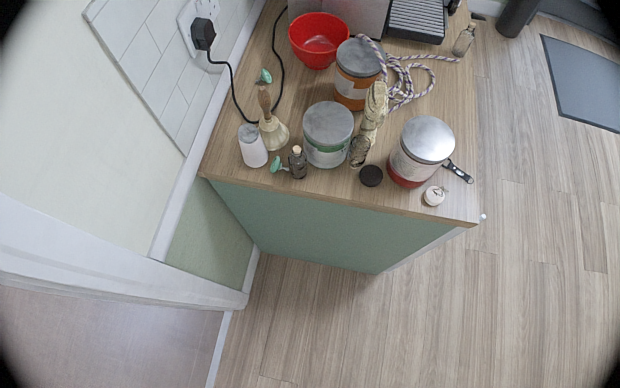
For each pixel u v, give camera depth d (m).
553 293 1.429
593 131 1.806
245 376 1.298
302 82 0.760
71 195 0.342
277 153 0.684
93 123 0.356
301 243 1.139
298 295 1.430
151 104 0.458
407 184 0.634
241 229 1.140
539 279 1.456
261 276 1.461
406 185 0.639
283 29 0.831
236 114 0.722
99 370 1.285
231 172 0.666
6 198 0.240
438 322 1.387
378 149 0.690
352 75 0.621
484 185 1.648
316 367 1.316
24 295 1.396
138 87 0.418
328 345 1.350
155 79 0.453
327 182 0.658
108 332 1.350
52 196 0.314
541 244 1.524
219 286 0.945
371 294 1.434
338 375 1.304
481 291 1.438
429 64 0.789
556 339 1.345
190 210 0.686
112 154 0.403
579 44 2.131
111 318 1.375
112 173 0.411
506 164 1.699
